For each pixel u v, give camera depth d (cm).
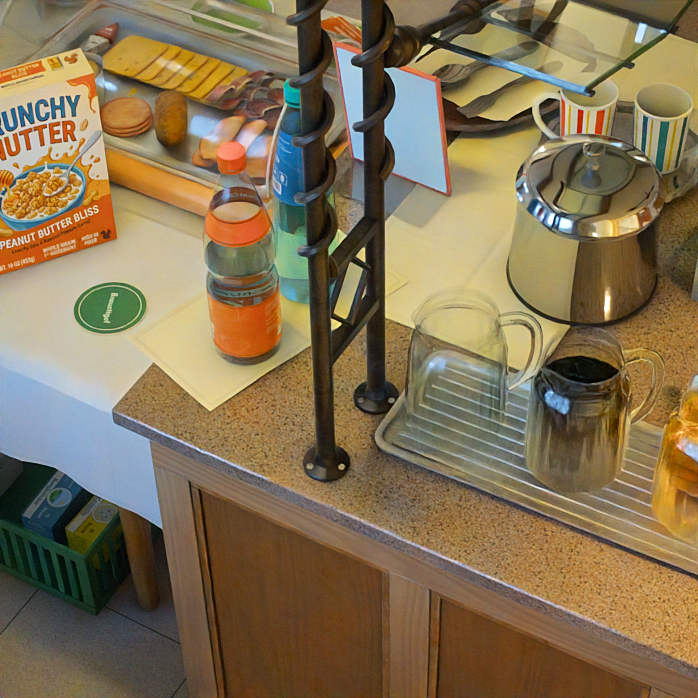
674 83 259.5
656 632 191.5
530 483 205.8
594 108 237.9
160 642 300.1
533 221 217.9
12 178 243.5
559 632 201.2
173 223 261.4
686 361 219.9
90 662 297.3
